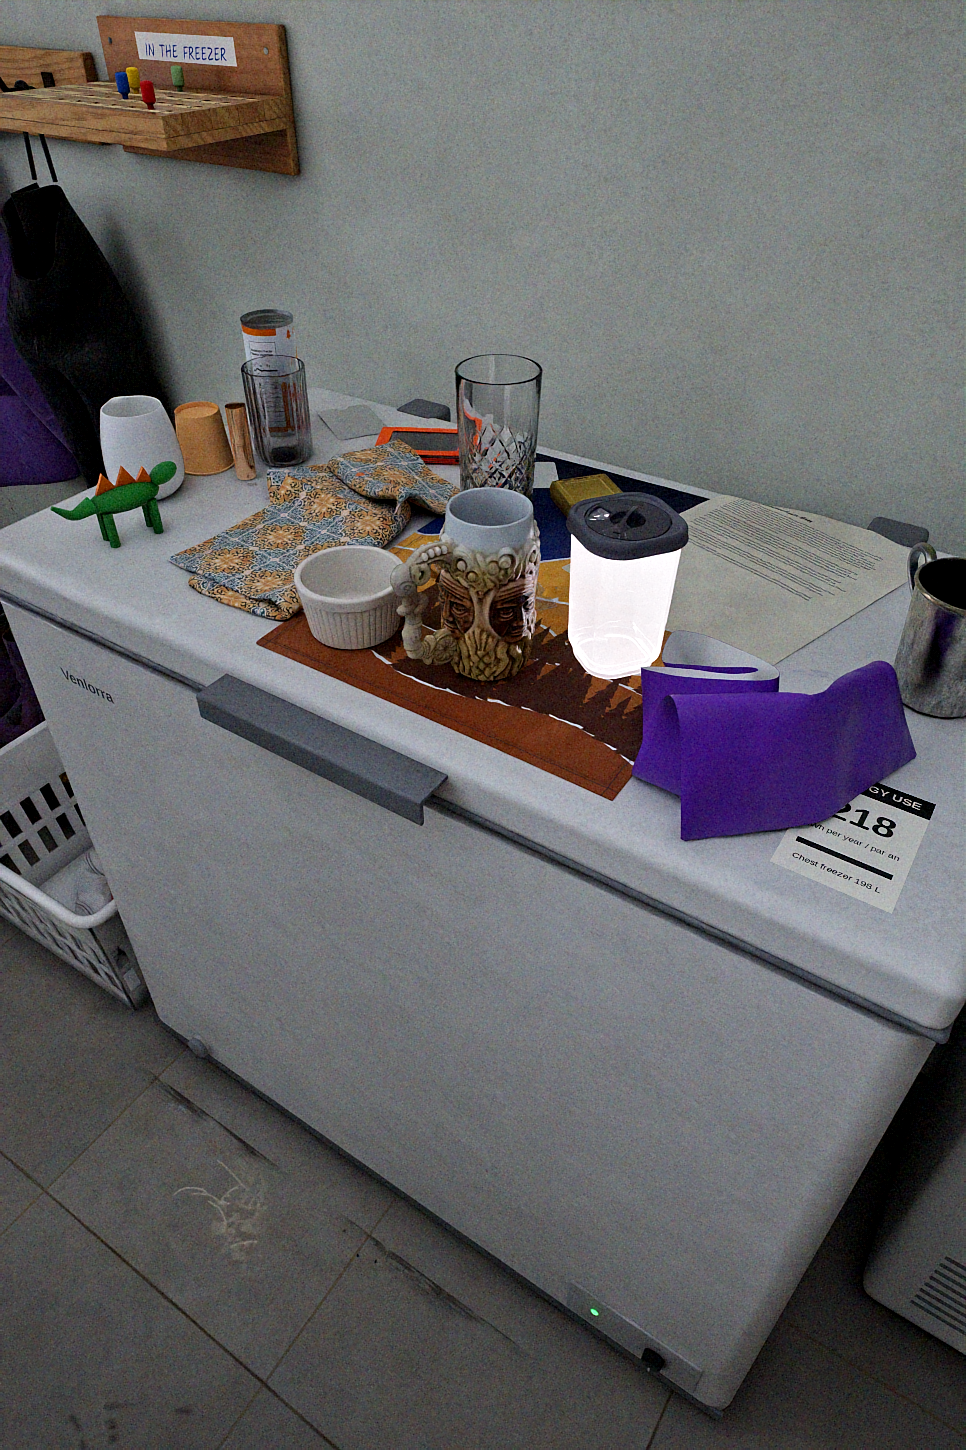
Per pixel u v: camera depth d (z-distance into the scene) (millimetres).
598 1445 1053
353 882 844
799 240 899
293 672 742
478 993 826
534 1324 1144
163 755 920
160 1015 1398
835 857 592
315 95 1100
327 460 1044
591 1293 1049
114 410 951
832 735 589
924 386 906
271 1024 1156
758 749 575
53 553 886
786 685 729
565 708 706
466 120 1016
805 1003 598
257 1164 1294
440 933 807
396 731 690
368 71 1048
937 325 873
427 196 1090
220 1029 1277
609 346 1064
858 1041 589
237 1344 1128
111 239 1417
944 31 758
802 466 1015
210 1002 1239
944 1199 967
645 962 668
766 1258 796
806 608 810
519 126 988
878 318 897
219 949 1118
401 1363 1113
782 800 593
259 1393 1090
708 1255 850
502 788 649
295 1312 1155
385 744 695
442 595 695
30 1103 1362
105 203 1383
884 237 858
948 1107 1050
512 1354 1120
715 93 872
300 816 833
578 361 1096
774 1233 767
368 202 1137
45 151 1302
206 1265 1196
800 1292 1171
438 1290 1173
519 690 723
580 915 681
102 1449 1050
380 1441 1055
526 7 922
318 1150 1309
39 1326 1143
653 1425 1067
